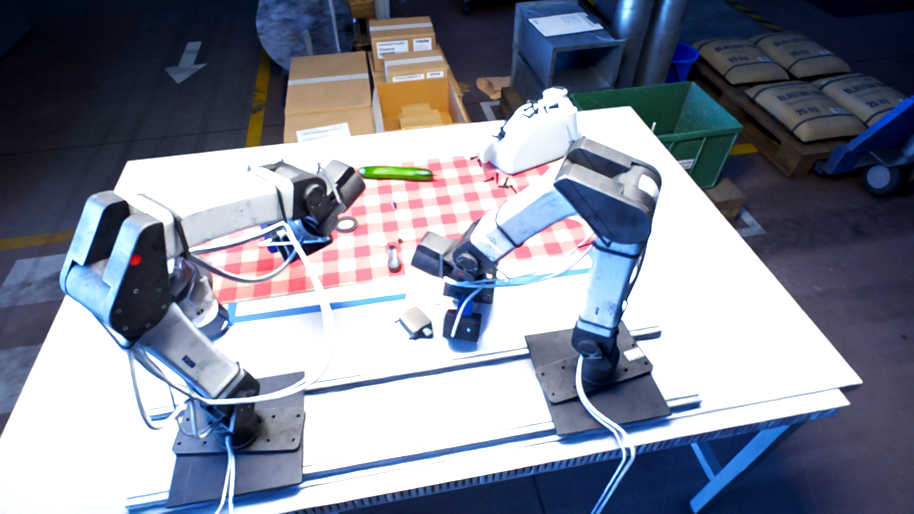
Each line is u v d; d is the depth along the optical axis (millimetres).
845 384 877
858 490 1473
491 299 929
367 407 860
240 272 1082
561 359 890
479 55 3529
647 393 842
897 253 2137
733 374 894
